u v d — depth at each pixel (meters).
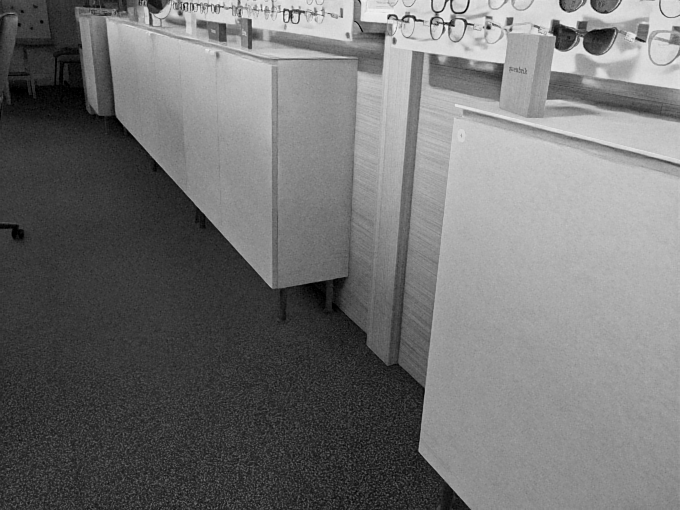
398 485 1.519
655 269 0.790
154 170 4.153
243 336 2.163
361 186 2.093
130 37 3.963
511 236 1.022
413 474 1.557
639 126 0.953
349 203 2.174
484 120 1.071
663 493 0.826
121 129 5.420
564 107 1.114
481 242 1.093
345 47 2.058
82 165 4.234
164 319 2.256
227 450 1.613
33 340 2.085
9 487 1.464
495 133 1.022
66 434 1.648
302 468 1.561
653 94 1.085
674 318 0.775
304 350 2.092
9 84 7.174
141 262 2.730
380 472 1.559
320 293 2.507
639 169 0.791
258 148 2.078
